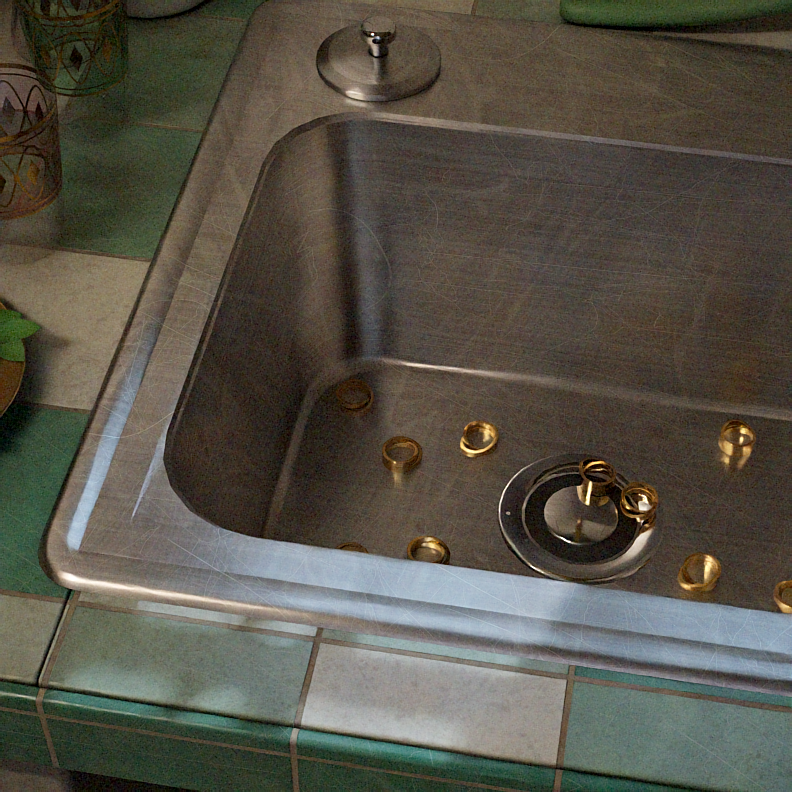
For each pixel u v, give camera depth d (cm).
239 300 82.4
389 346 99.3
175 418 74.1
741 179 87.0
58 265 80.8
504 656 65.8
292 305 93.1
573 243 91.7
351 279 95.7
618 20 92.9
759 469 94.4
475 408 97.5
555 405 97.6
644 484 92.4
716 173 87.0
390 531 91.4
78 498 70.6
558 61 91.5
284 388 93.4
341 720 63.8
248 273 83.7
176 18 94.6
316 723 63.7
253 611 67.0
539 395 98.2
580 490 93.0
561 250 92.2
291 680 65.0
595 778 62.2
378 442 95.7
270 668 65.4
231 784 66.4
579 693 64.6
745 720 63.8
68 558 68.5
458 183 90.4
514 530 91.3
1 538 69.7
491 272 94.1
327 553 68.9
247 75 90.4
